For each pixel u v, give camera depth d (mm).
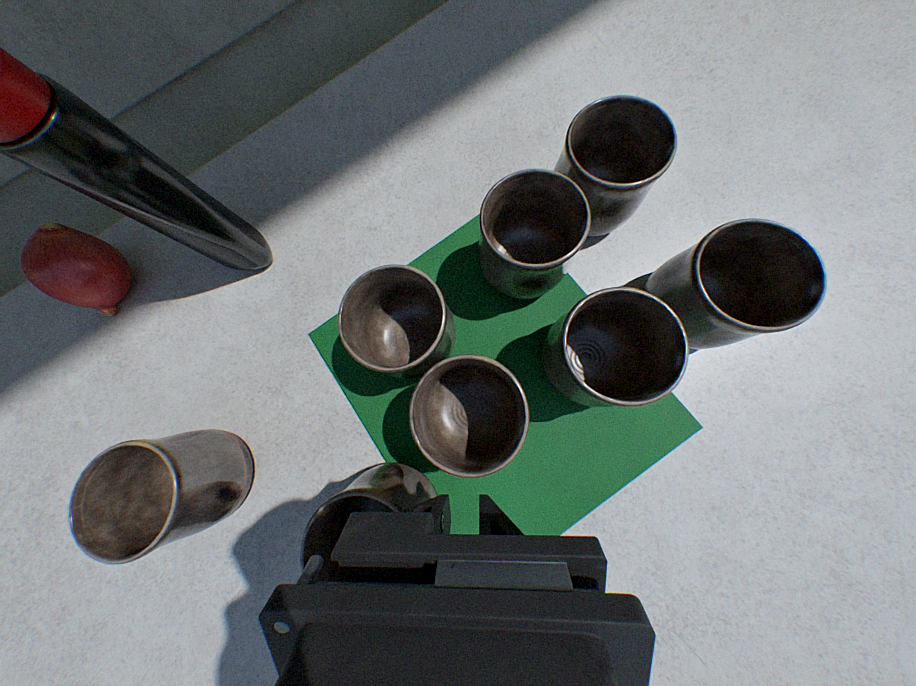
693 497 267
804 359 280
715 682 243
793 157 315
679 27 355
